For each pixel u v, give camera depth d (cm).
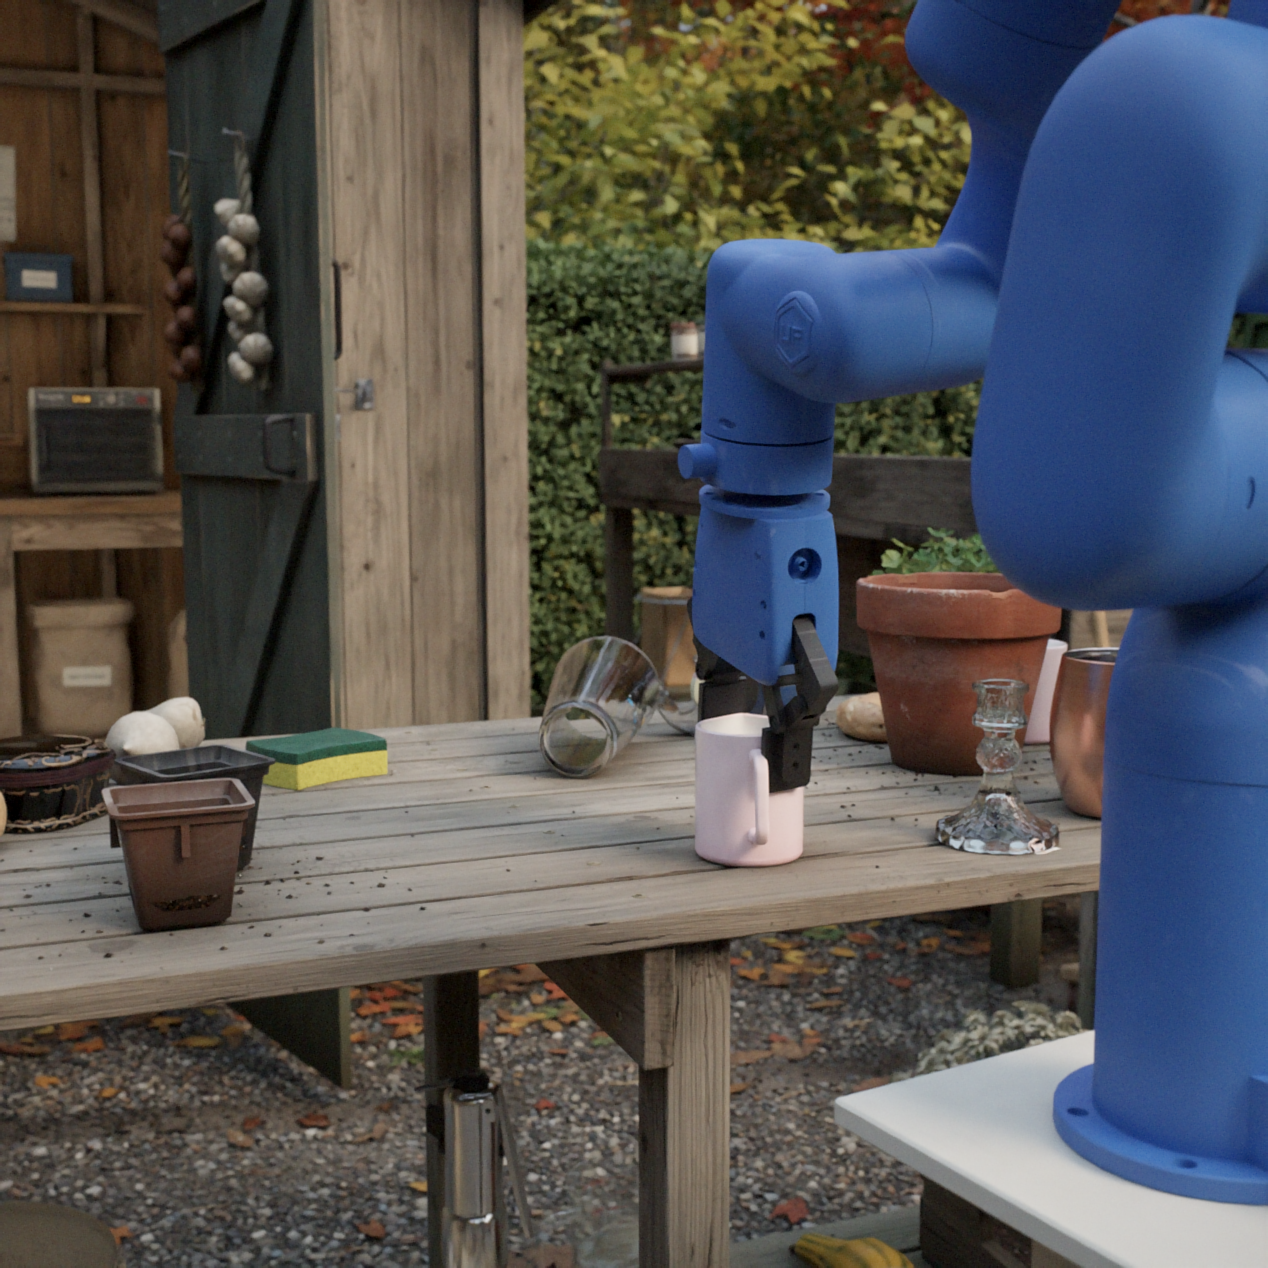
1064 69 72.6
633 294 578.6
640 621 599.7
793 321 81.6
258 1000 283.6
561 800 114.6
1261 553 58.0
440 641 321.5
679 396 586.1
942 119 782.6
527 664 326.9
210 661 289.9
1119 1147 63.2
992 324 85.3
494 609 323.0
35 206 466.4
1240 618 61.7
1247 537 56.9
